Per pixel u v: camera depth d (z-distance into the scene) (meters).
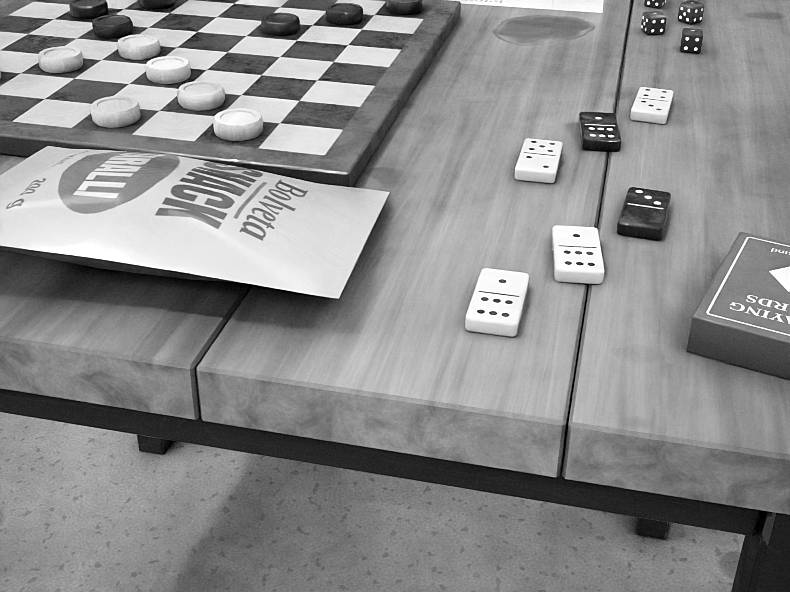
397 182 0.620
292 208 0.536
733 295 0.478
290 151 0.621
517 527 1.402
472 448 0.445
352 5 0.849
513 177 0.628
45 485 1.459
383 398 0.442
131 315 0.492
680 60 0.816
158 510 1.419
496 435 0.438
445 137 0.679
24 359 0.477
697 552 1.367
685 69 0.798
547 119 0.708
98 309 0.496
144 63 0.750
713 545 1.378
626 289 0.518
